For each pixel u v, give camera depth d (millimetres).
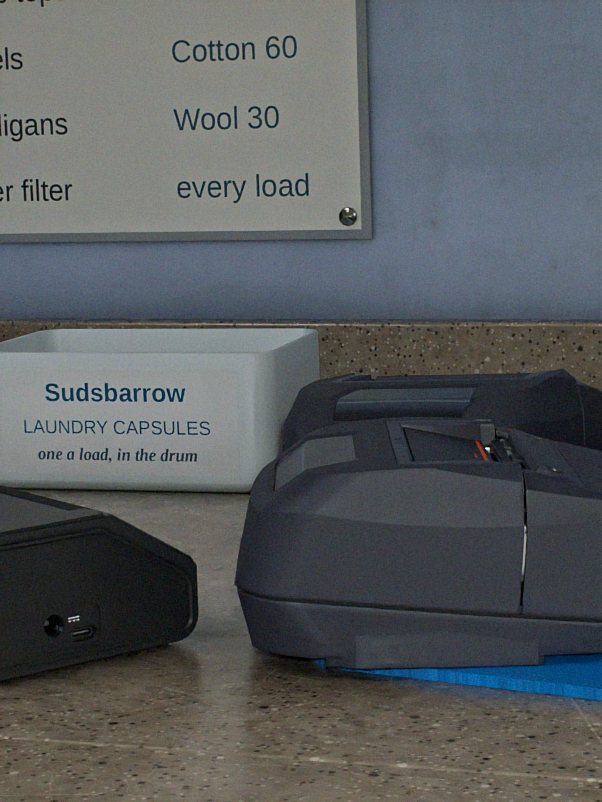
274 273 1257
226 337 1160
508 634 698
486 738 635
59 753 634
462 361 1208
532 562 694
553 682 680
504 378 915
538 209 1200
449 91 1206
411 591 697
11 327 1296
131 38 1259
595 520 695
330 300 1249
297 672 717
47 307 1308
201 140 1254
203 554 914
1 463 1084
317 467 715
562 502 694
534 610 696
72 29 1270
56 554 720
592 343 1182
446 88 1207
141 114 1264
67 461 1074
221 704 681
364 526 694
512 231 1207
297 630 703
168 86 1256
